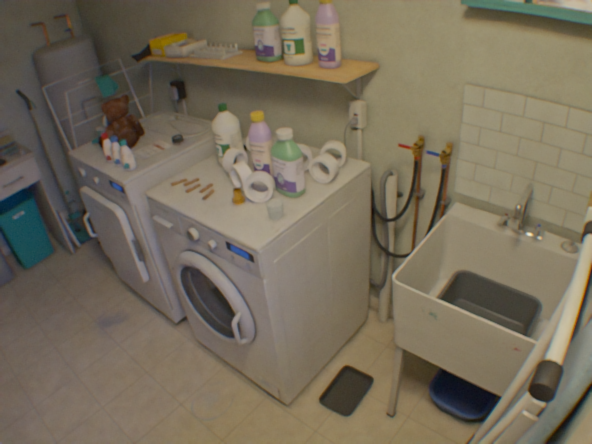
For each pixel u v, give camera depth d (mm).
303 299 1700
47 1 2790
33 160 2640
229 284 1608
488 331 1169
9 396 2041
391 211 1888
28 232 2927
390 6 1455
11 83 2815
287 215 1510
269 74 2040
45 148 2920
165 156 2041
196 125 2344
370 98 1731
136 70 2845
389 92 1656
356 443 1745
